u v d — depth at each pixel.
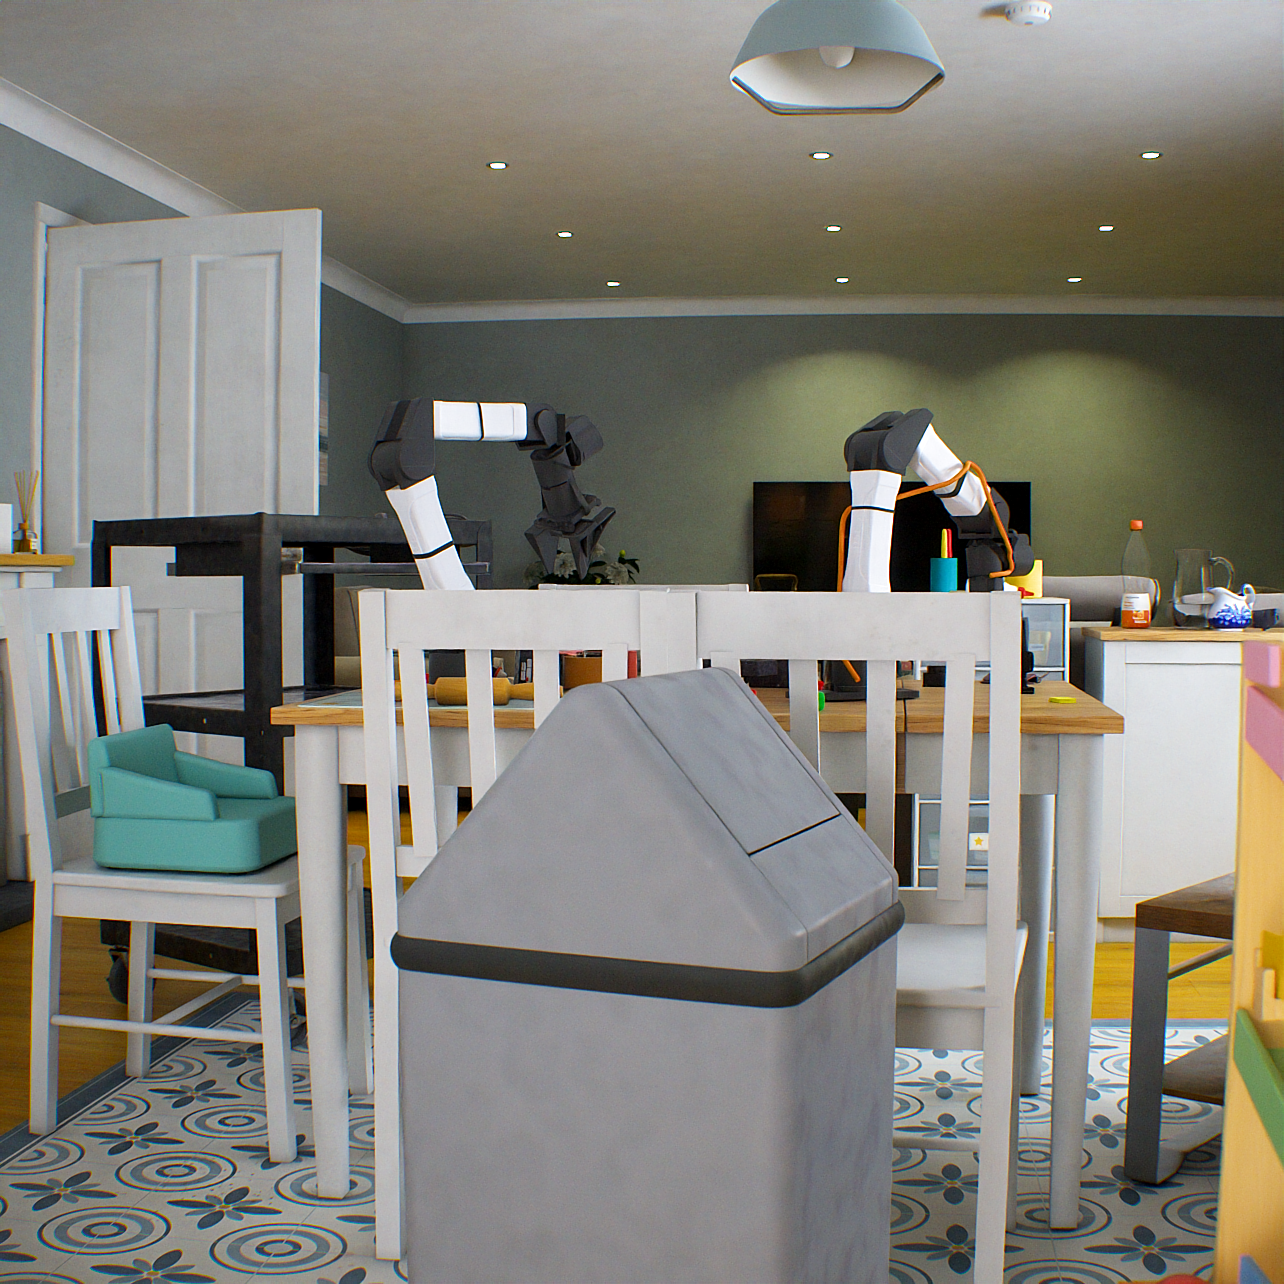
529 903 1.440
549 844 1.431
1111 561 8.910
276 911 2.677
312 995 2.511
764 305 9.068
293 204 6.637
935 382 8.990
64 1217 2.397
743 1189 1.376
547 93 5.122
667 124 5.502
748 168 6.121
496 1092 1.460
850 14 2.564
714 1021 1.381
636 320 9.175
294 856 2.949
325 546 4.109
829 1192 1.471
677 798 1.396
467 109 5.292
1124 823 4.321
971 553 2.783
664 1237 1.405
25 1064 3.185
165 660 5.212
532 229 7.234
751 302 9.063
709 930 1.379
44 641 4.997
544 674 2.236
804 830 1.709
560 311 9.211
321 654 4.156
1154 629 4.464
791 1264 1.381
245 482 5.150
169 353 5.172
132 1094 3.022
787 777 1.610
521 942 1.444
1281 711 0.829
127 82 4.848
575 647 2.222
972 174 6.155
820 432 9.076
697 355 9.142
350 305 8.409
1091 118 5.316
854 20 2.559
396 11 4.304
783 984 1.357
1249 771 0.907
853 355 9.038
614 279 8.509
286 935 3.347
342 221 6.994
